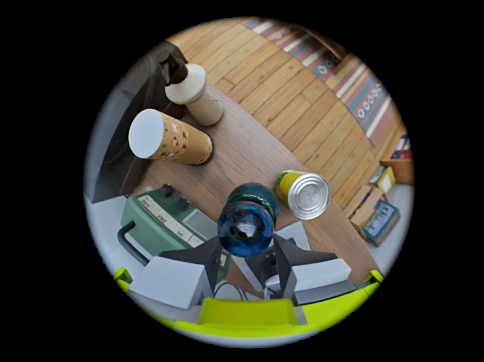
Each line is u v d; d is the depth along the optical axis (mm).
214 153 266
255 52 680
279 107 758
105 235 194
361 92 705
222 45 666
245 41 660
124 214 149
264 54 683
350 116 752
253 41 659
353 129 768
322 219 290
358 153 799
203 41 653
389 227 575
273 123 778
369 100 713
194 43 654
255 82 728
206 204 284
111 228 220
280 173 272
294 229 282
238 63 700
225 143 262
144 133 104
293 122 774
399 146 656
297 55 674
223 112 251
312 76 708
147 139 105
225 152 265
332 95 729
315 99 741
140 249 254
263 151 265
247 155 266
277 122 776
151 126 103
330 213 288
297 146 800
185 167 271
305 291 51
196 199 283
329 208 285
